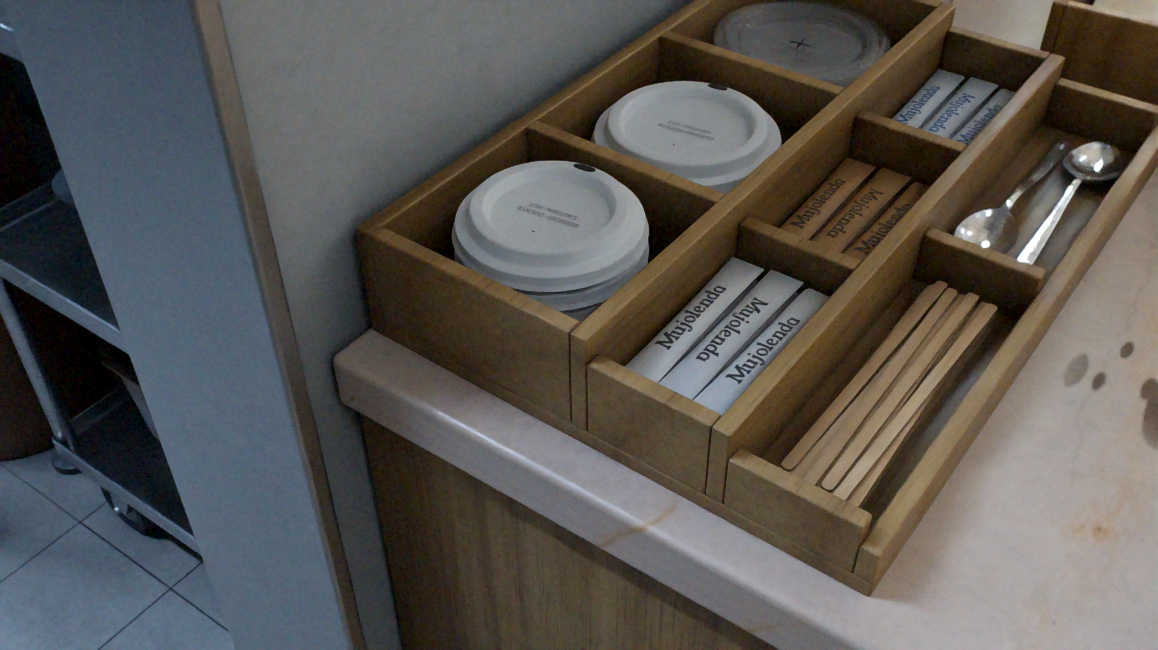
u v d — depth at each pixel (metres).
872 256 0.491
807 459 0.442
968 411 0.451
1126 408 0.486
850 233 0.536
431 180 0.517
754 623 0.431
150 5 0.387
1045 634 0.403
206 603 1.557
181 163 0.433
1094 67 0.656
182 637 1.518
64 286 1.275
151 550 1.626
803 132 0.544
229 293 0.468
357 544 0.600
